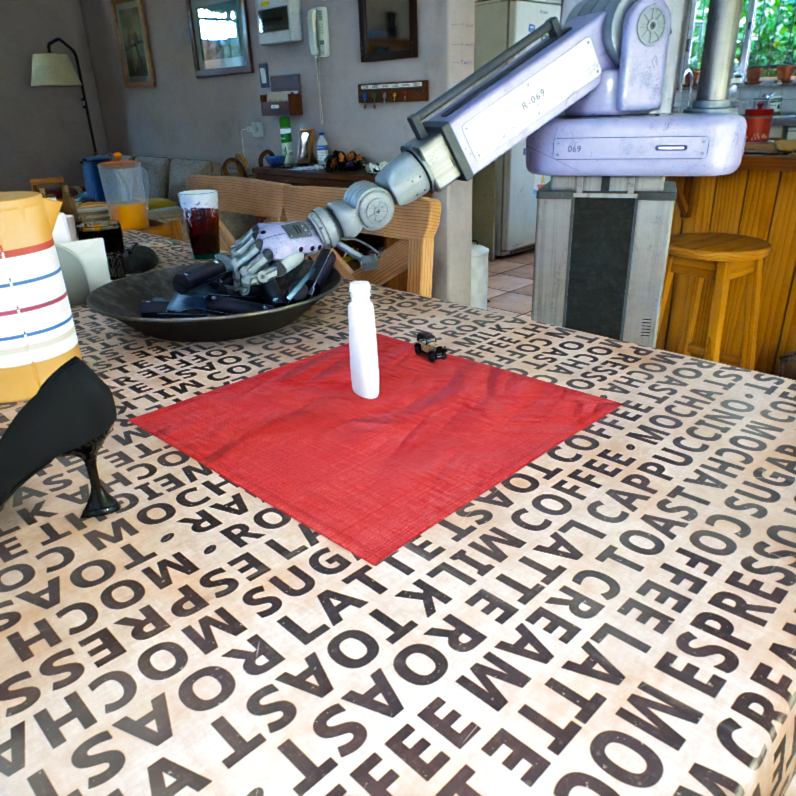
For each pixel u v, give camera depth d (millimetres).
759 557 508
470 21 2906
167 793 349
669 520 556
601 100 1098
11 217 767
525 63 1058
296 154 3788
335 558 525
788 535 531
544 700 395
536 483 616
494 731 377
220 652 438
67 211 2063
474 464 650
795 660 414
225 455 683
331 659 430
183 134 4570
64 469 670
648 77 1069
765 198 2181
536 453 666
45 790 353
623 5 1033
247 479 638
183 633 455
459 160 1049
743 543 525
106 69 5057
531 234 5021
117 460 683
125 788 353
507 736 374
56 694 411
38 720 394
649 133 1067
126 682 418
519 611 464
